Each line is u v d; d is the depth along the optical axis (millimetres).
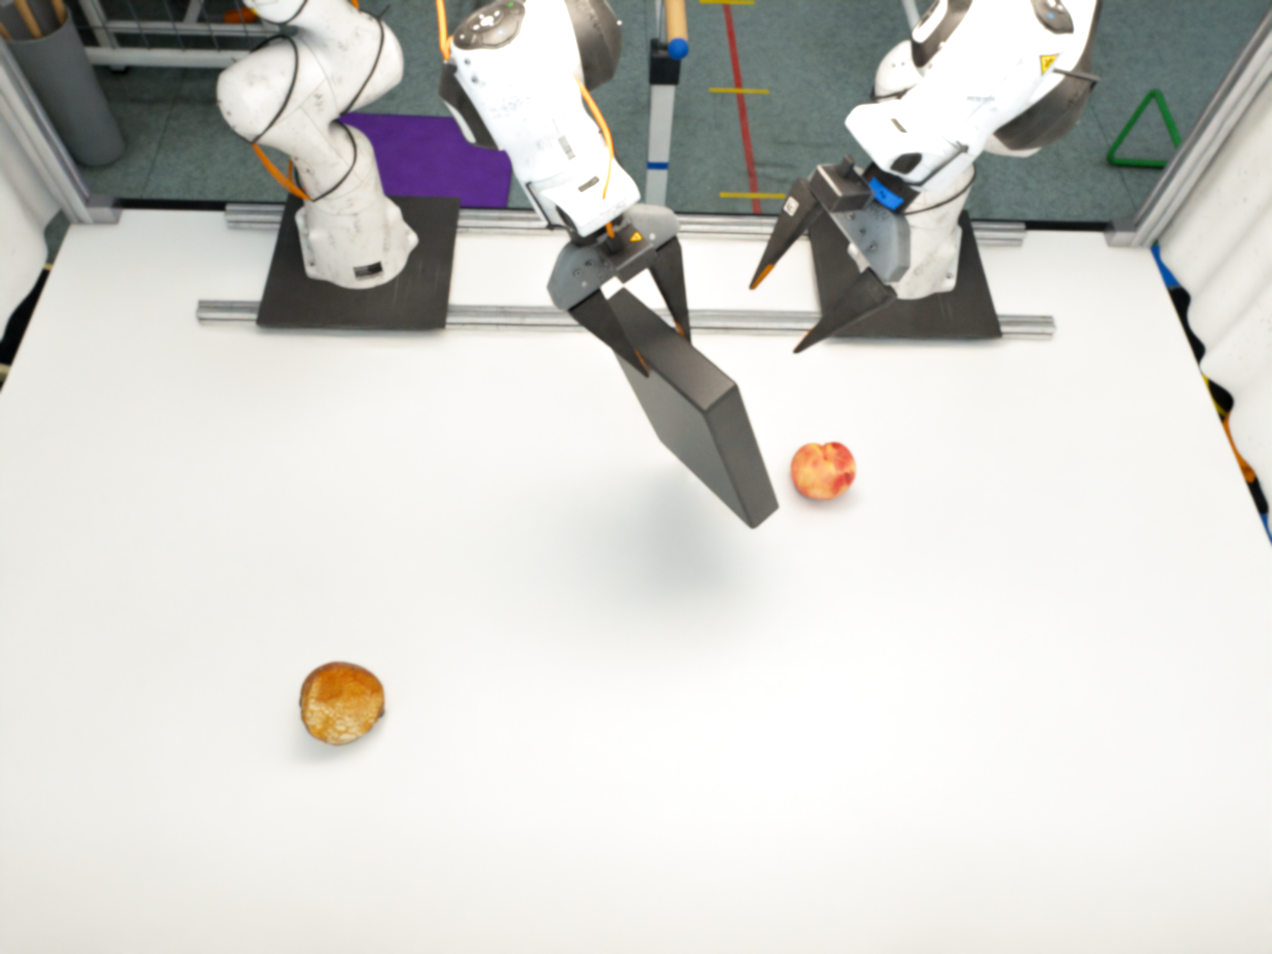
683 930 1104
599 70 912
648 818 1167
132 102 2994
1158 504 1446
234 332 1526
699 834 1160
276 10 1158
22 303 2448
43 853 1111
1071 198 2989
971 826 1182
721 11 3410
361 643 1265
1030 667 1297
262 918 1087
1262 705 1286
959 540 1395
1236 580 1384
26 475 1371
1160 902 1147
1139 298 1669
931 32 882
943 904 1133
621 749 1209
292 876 1112
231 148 2908
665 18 2161
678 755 1209
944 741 1237
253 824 1140
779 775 1203
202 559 1316
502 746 1204
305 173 1369
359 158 1373
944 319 1571
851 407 1512
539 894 1116
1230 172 1541
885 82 1331
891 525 1402
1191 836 1190
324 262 1514
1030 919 1130
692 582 1337
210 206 1672
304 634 1267
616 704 1240
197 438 1418
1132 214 2965
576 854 1141
